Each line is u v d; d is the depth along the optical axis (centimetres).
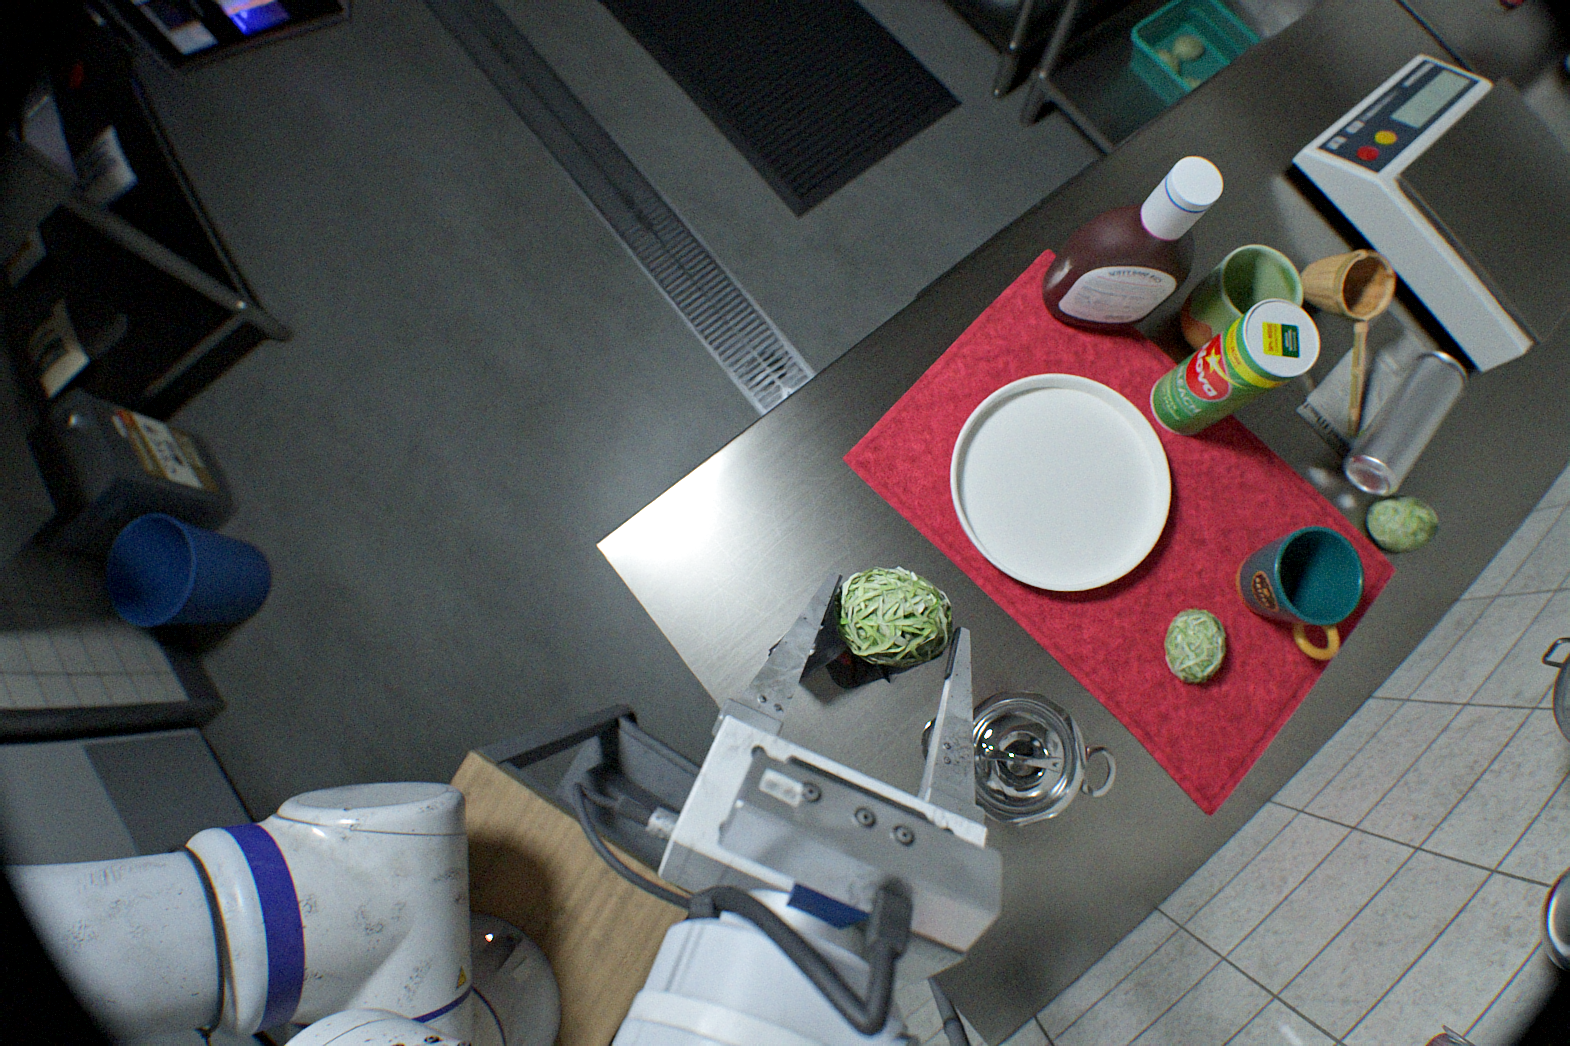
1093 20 183.3
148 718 132.3
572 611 157.0
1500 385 77.1
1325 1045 41.3
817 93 178.2
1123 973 62.9
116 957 40.3
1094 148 176.4
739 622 72.7
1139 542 72.8
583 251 171.4
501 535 159.8
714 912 26.8
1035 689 71.5
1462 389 73.0
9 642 108.2
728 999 23.6
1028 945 67.4
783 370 166.4
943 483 74.7
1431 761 56.6
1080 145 176.5
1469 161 71.1
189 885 47.2
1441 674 65.2
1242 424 75.8
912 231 172.3
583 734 119.7
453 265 171.0
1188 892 66.6
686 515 74.5
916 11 183.3
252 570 151.3
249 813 149.1
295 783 150.4
